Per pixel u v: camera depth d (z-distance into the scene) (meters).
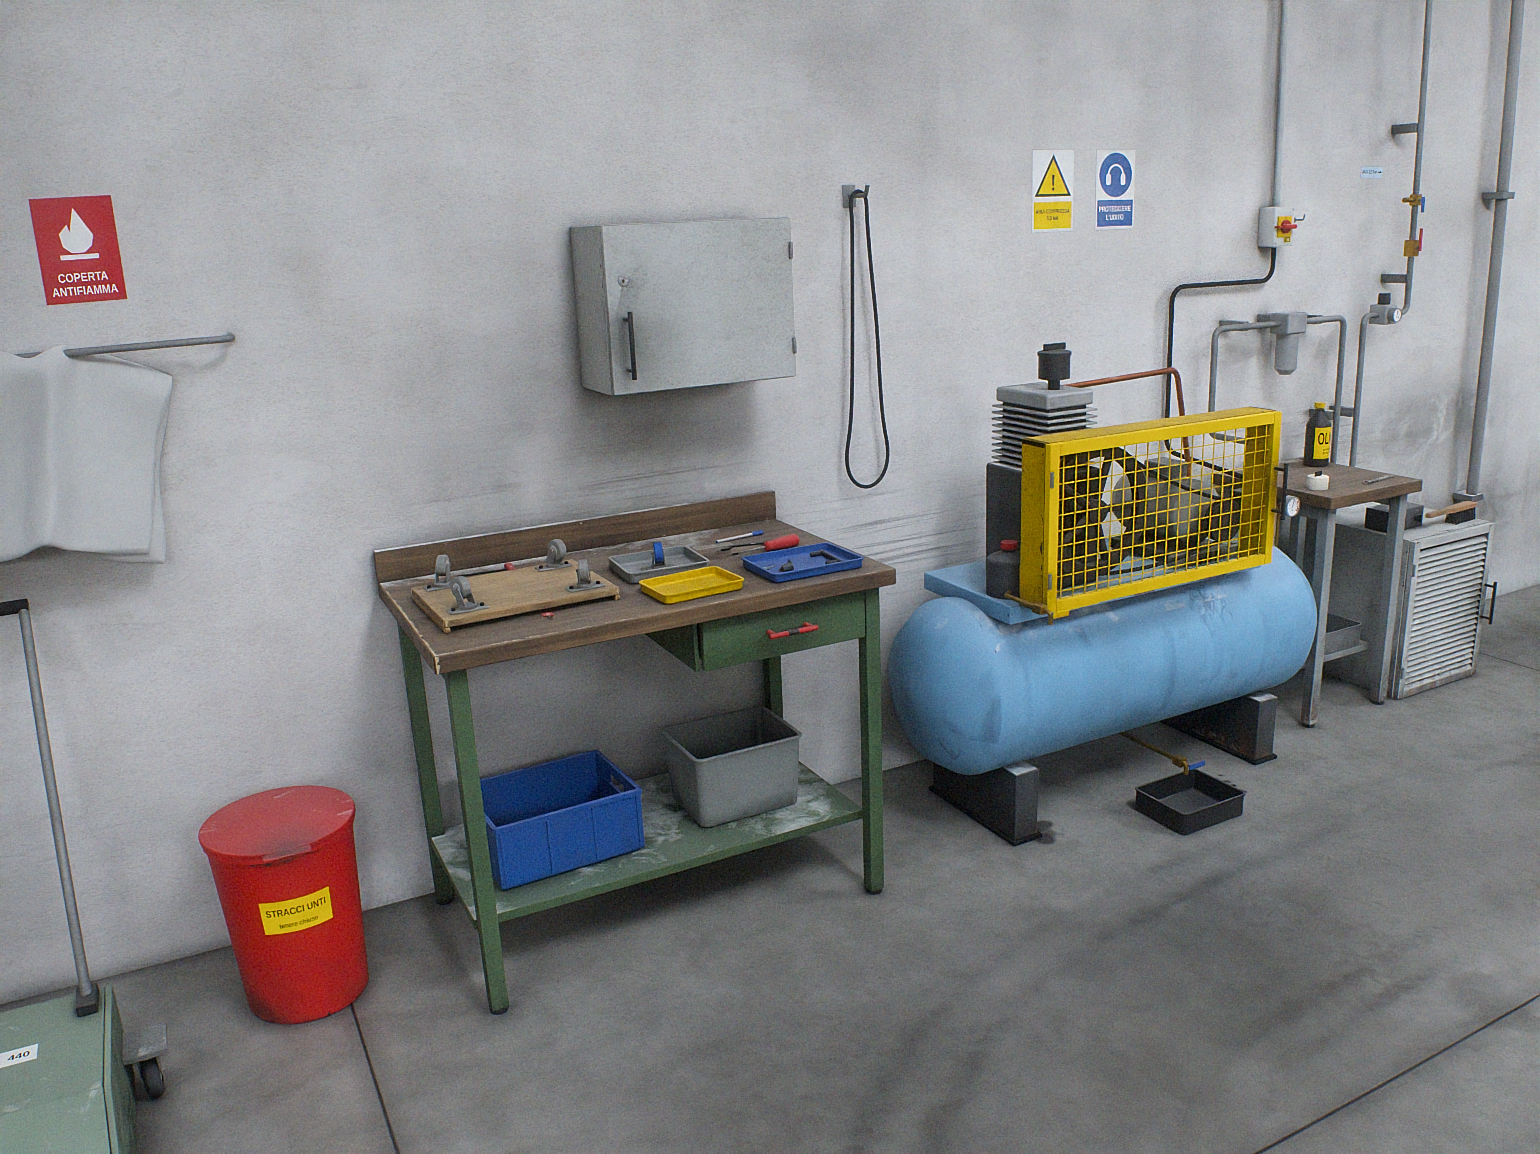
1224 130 3.908
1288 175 4.086
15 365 2.425
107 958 2.880
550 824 2.862
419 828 3.181
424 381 2.924
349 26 2.664
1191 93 3.809
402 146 2.776
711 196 3.153
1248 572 3.633
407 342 2.885
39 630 2.653
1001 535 3.372
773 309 3.047
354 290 2.802
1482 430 4.794
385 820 3.132
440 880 3.156
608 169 3.012
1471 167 4.527
